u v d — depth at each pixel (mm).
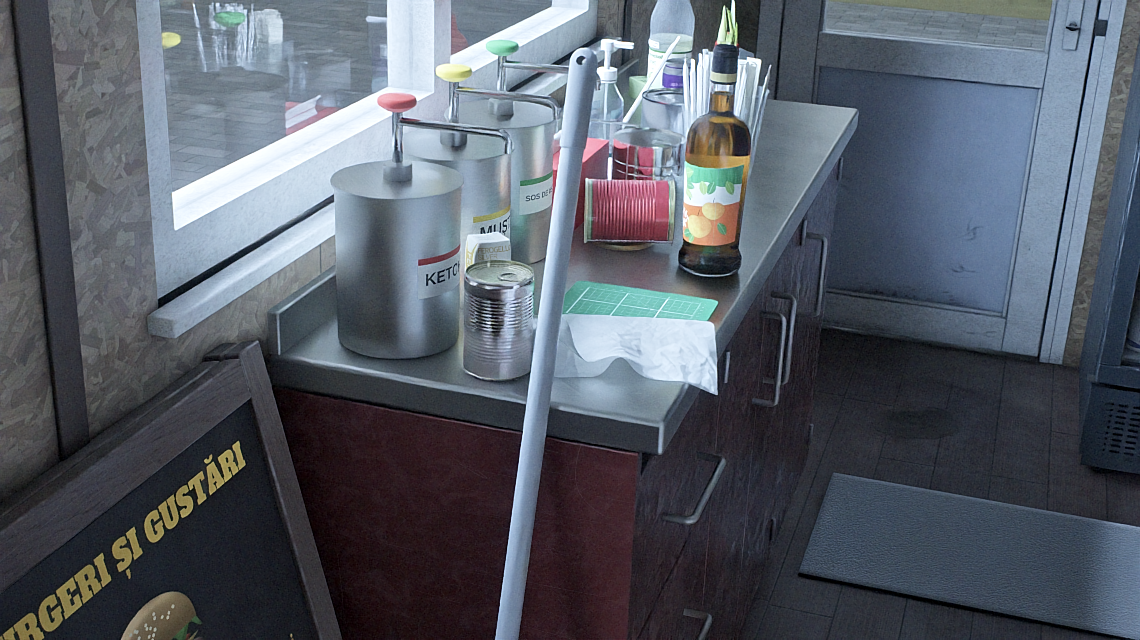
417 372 1555
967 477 3307
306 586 1587
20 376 1241
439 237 1551
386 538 1623
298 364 1578
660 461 1595
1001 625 2758
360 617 1674
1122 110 3651
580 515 1532
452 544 1597
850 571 2903
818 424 3534
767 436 2387
